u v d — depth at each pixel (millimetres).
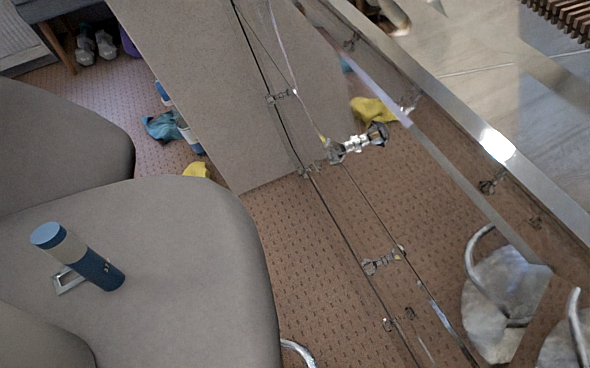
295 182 1268
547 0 149
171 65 901
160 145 1452
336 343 939
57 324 277
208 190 354
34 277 305
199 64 928
